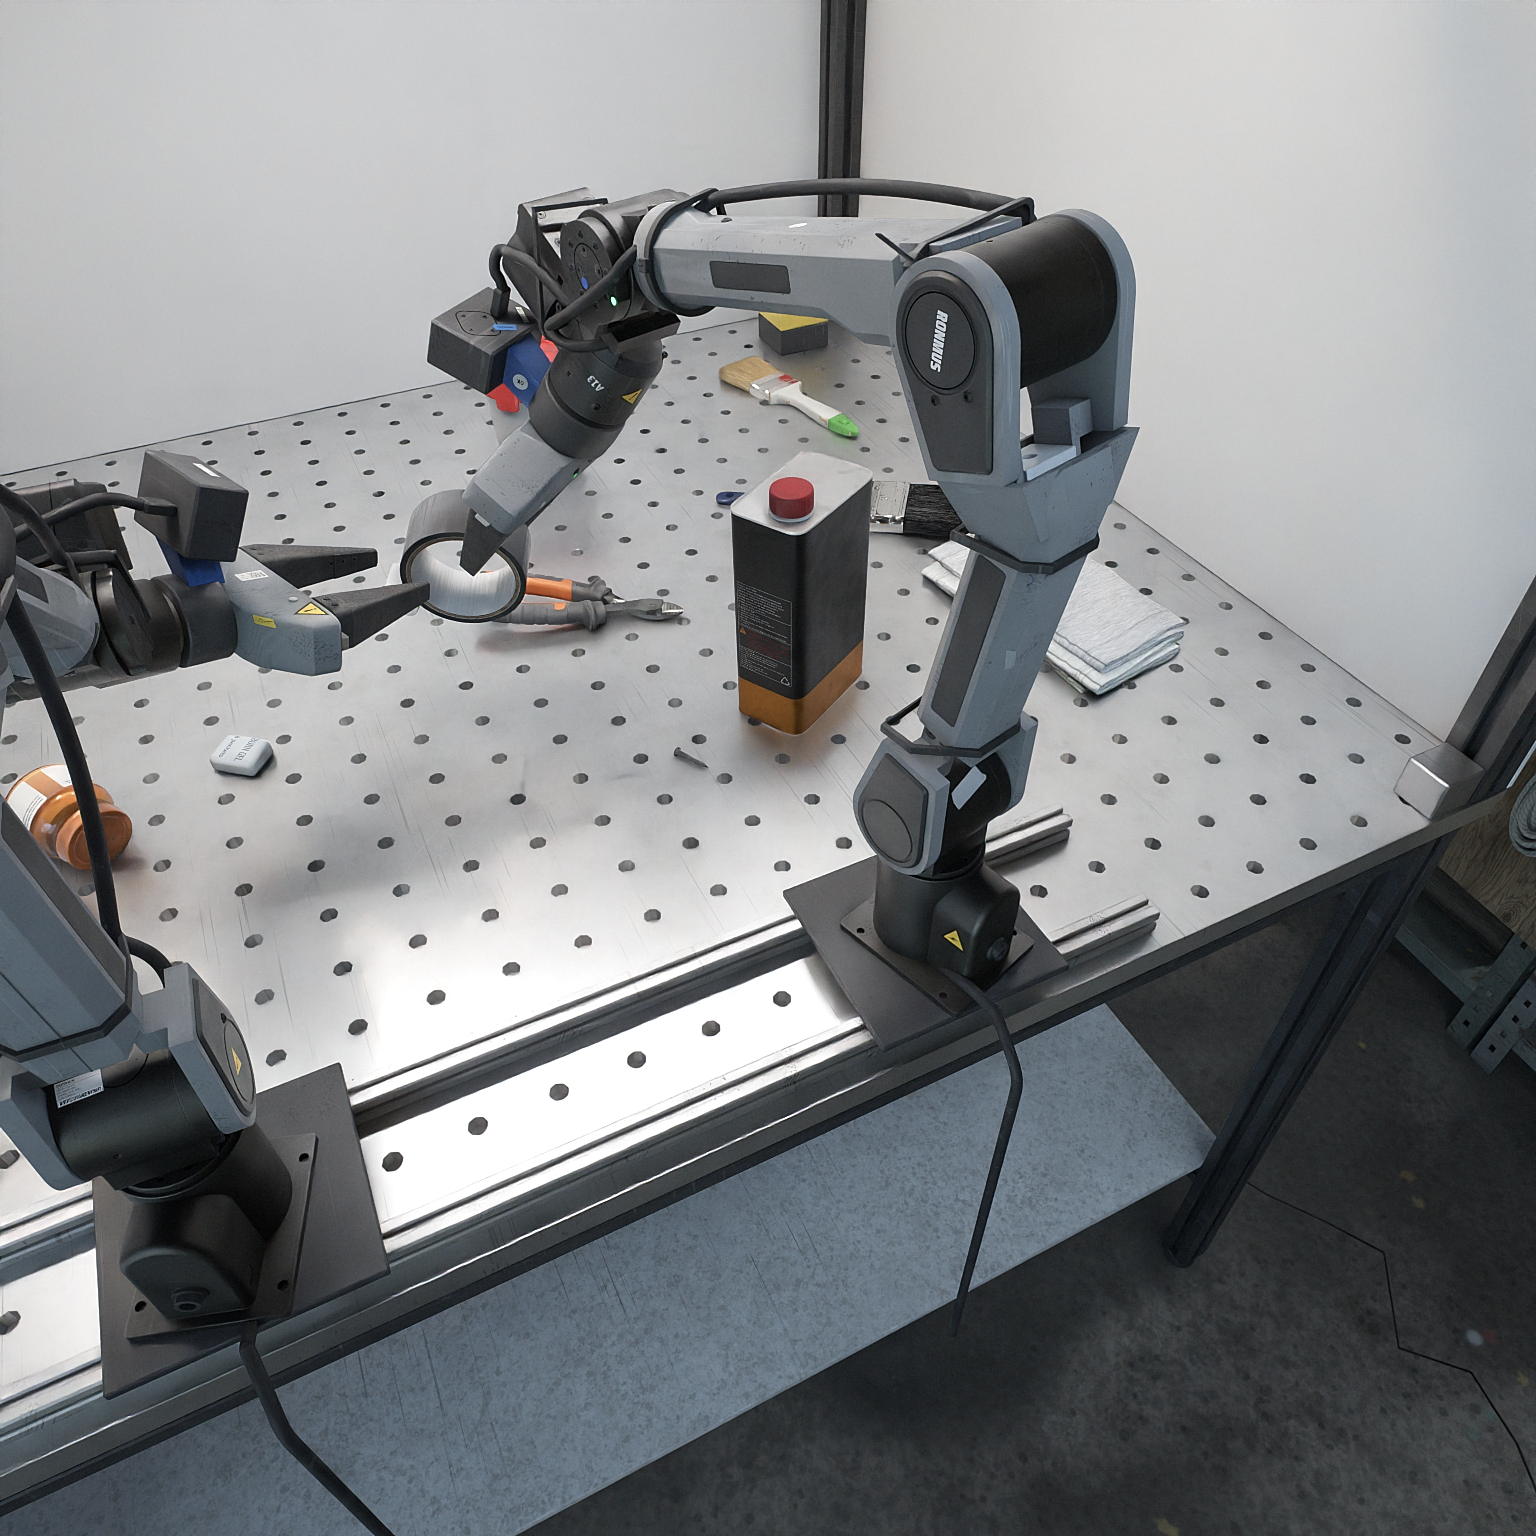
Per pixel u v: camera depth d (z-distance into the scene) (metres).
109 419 1.256
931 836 0.614
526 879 0.815
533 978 0.753
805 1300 1.225
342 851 0.837
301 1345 0.594
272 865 0.827
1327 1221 1.515
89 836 0.465
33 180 1.096
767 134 1.380
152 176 1.135
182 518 0.666
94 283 1.170
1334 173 0.839
